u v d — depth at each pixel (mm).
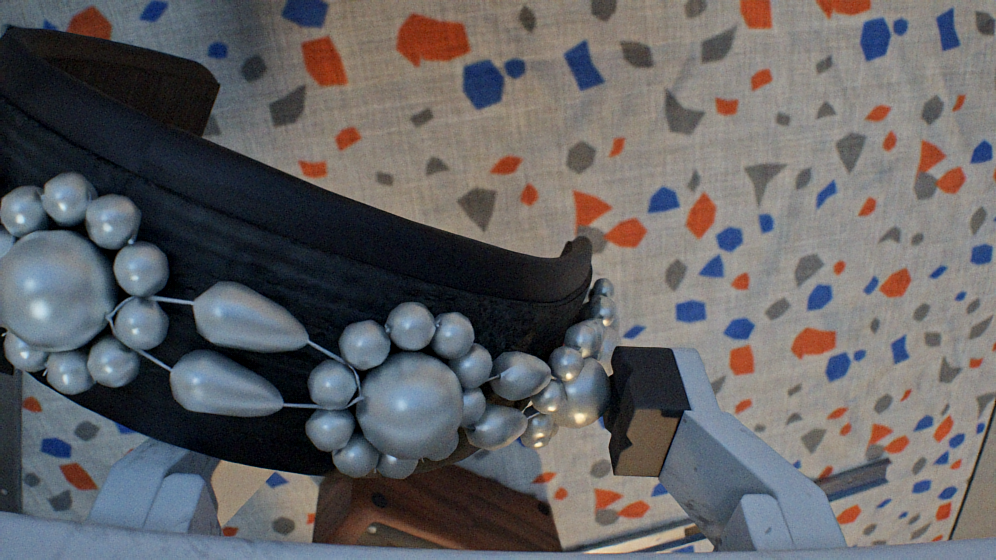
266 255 77
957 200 386
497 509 403
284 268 78
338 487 373
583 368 114
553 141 333
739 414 435
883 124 355
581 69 319
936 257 403
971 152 372
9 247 68
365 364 77
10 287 61
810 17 322
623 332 391
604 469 438
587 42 313
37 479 378
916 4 326
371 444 84
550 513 436
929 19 331
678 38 318
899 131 359
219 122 304
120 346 70
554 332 119
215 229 75
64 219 67
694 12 314
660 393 106
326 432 78
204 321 69
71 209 66
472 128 324
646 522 468
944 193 382
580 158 339
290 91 303
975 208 391
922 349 437
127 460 84
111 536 67
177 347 78
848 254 391
